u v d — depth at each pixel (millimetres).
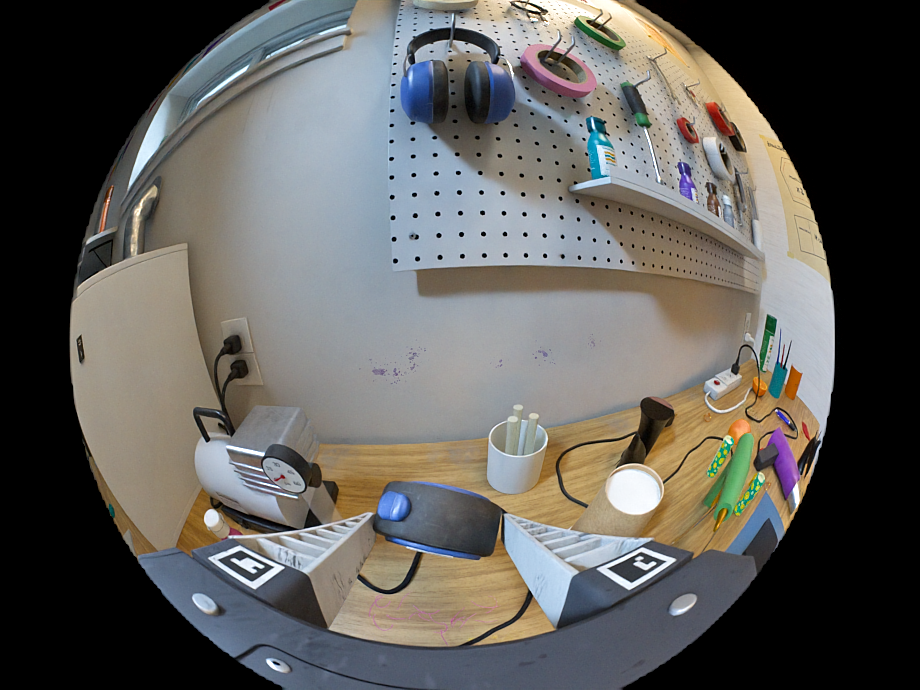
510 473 288
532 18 132
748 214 284
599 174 231
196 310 311
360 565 83
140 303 142
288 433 199
